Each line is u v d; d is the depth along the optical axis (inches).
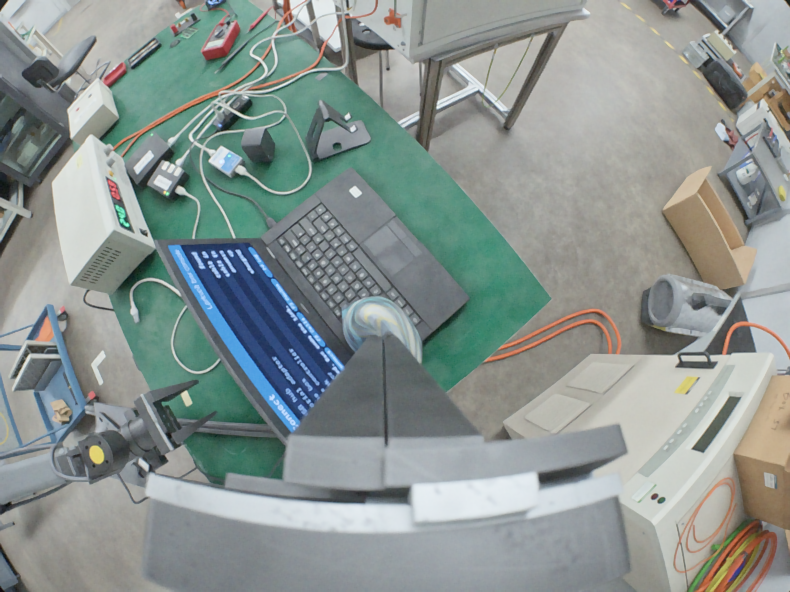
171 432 16.01
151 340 21.96
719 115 63.40
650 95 61.66
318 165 24.10
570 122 58.47
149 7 66.73
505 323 22.66
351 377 3.70
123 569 42.01
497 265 23.22
